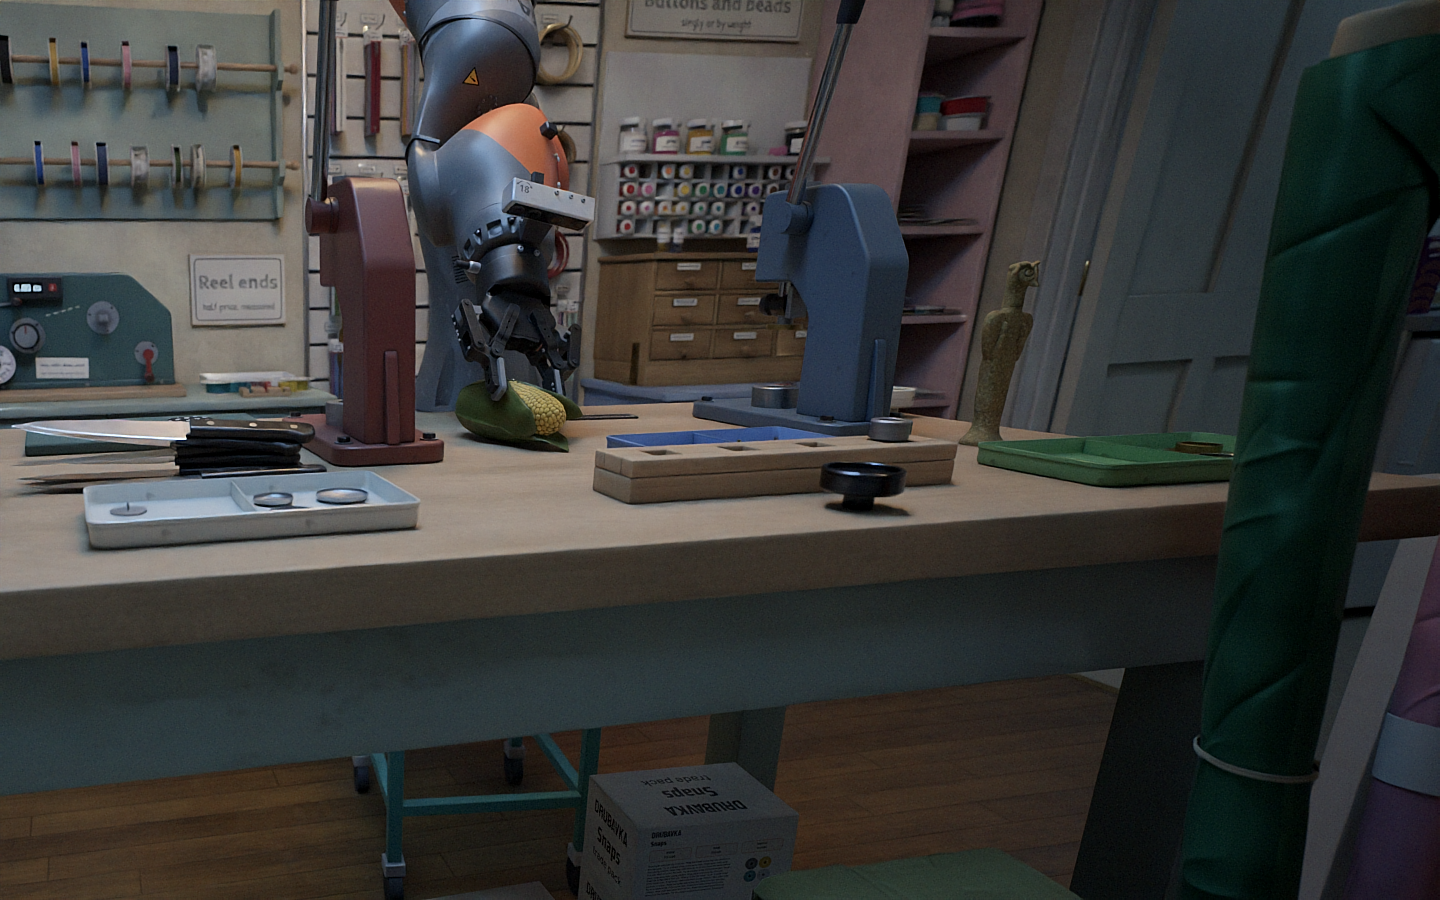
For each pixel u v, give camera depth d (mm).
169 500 685
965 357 2789
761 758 1348
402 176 2653
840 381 946
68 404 2233
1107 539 652
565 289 2843
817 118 926
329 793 2071
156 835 1917
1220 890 631
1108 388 2715
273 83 2485
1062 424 2694
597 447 921
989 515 632
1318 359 551
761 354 2728
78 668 557
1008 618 700
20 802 2047
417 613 554
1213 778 625
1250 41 2519
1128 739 827
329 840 1893
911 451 716
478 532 604
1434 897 660
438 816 1975
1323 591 574
